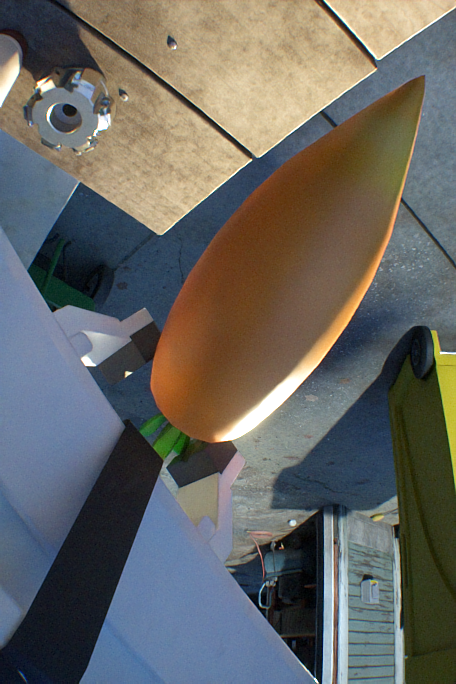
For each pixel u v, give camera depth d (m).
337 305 0.115
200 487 0.157
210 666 0.105
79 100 0.375
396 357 2.107
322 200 0.105
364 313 1.891
